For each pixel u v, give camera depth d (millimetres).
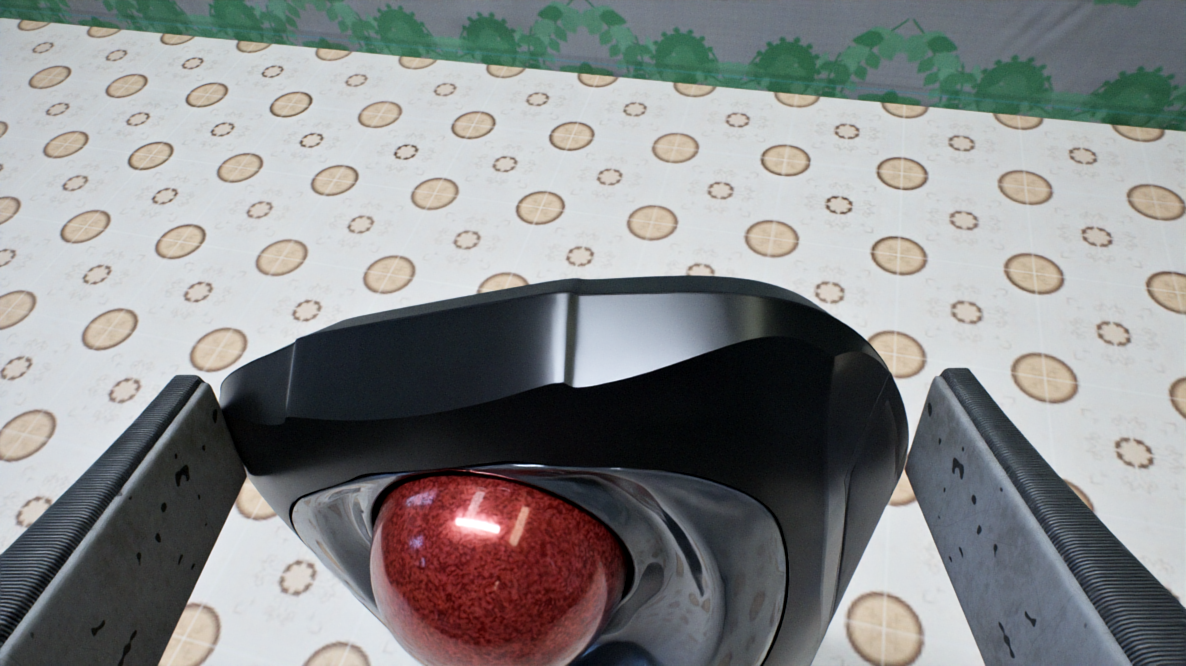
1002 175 372
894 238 351
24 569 69
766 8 386
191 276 363
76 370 333
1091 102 383
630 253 355
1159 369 300
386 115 431
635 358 74
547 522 81
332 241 372
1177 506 266
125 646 78
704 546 84
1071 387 297
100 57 487
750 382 75
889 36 382
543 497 82
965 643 243
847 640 246
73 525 73
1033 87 384
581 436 76
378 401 82
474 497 81
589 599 82
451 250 363
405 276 355
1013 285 330
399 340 83
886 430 94
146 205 397
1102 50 362
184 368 330
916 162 381
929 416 96
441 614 78
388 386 82
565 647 83
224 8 471
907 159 383
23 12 516
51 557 70
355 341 86
